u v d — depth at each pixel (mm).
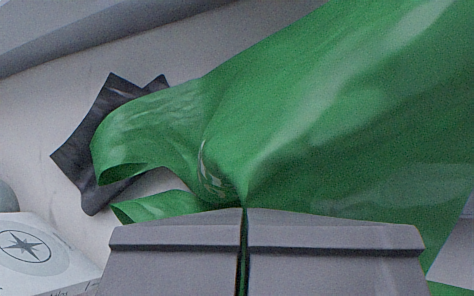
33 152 448
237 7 250
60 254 398
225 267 52
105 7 289
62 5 288
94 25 344
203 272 53
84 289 385
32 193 466
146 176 347
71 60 372
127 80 333
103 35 367
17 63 459
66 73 382
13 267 332
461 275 202
